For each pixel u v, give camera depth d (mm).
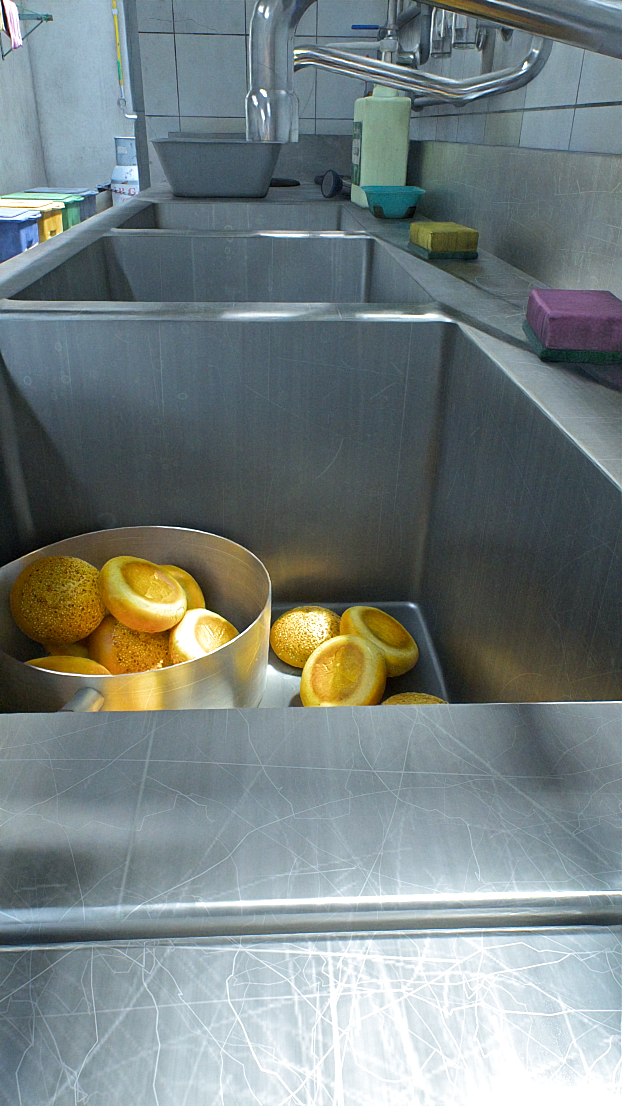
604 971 146
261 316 650
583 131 854
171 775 188
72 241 1047
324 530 733
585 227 699
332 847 170
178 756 194
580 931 153
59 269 885
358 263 1159
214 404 674
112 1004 139
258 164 1684
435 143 1318
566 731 204
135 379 661
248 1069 130
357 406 681
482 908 159
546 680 433
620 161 630
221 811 178
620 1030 137
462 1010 139
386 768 191
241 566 679
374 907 158
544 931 153
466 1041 135
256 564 654
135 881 162
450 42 1116
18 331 640
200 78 2258
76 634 622
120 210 1437
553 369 514
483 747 198
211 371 661
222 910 157
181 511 718
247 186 1716
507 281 813
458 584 627
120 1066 130
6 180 4836
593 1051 134
